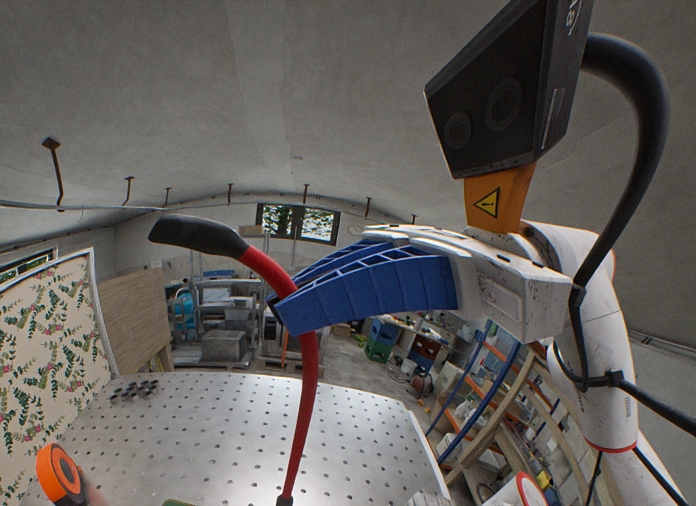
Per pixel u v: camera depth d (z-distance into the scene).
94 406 0.615
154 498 0.444
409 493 0.500
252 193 1.250
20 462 0.390
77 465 0.479
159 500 0.443
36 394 0.388
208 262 2.903
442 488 0.524
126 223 1.363
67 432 0.546
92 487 0.447
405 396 2.486
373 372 2.755
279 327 2.010
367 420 0.638
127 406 0.611
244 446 0.536
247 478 0.486
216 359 2.433
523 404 1.057
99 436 0.537
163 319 1.066
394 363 3.126
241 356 2.442
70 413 0.552
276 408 0.627
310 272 0.057
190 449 0.521
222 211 1.729
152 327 0.995
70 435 0.539
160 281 0.854
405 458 0.564
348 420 0.627
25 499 0.412
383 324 2.469
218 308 2.459
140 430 0.552
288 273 3.101
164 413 0.593
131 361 0.933
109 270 2.449
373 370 2.797
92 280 0.353
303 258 2.767
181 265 2.900
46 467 0.301
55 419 0.493
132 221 1.376
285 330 2.035
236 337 2.248
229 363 2.434
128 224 1.424
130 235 1.800
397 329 2.473
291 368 2.396
